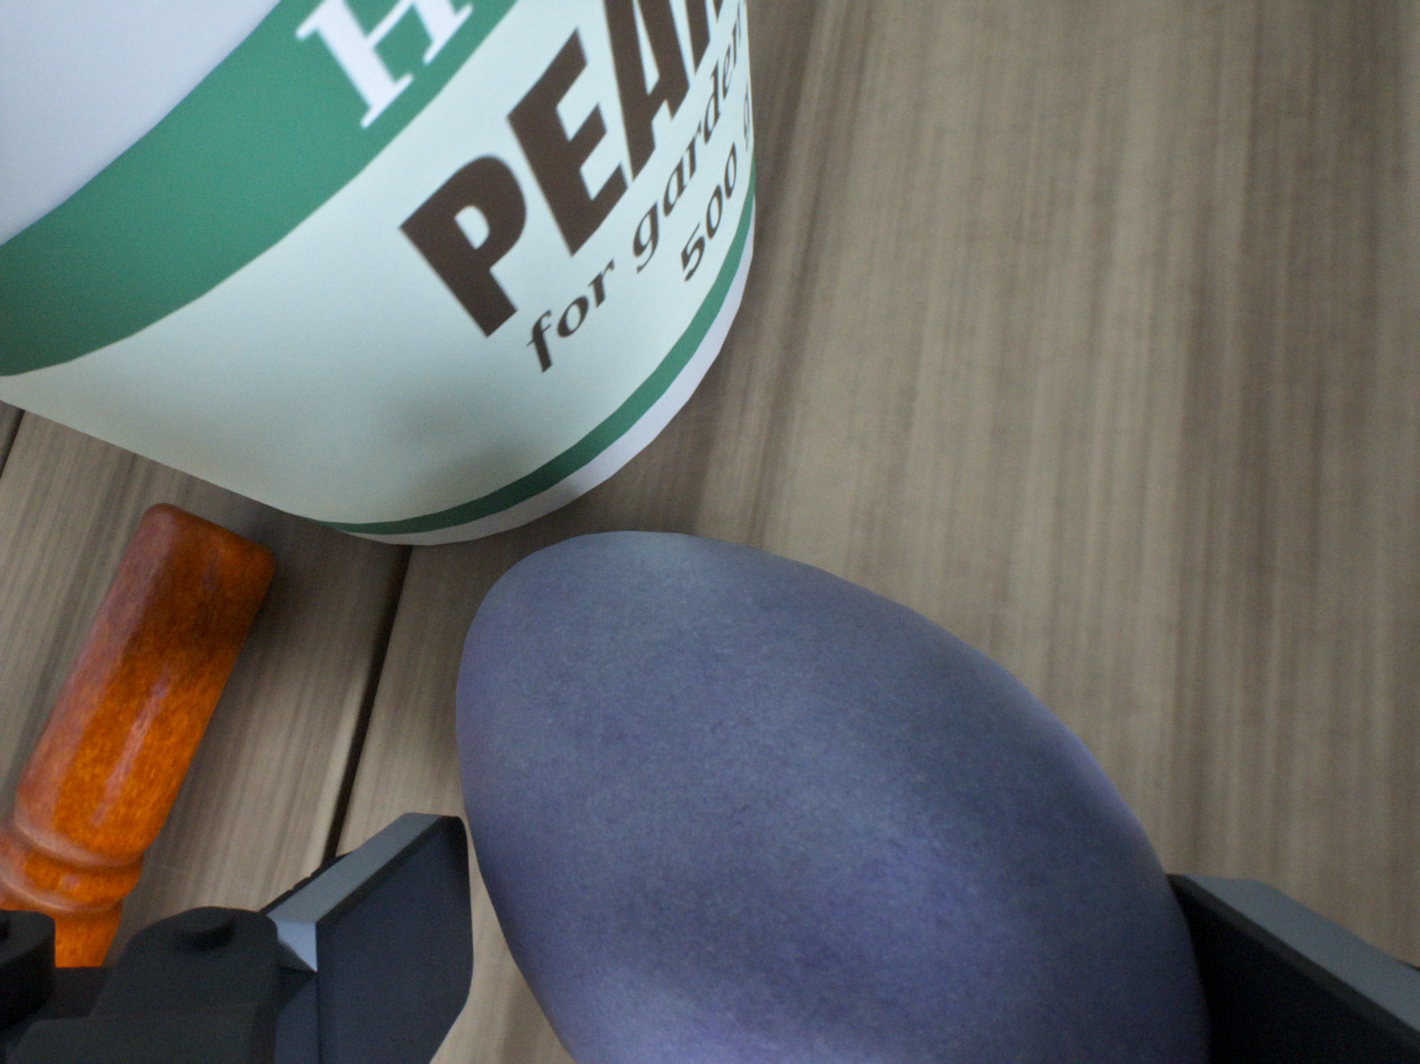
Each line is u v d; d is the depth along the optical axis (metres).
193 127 0.054
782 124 0.142
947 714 0.064
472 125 0.065
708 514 0.128
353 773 0.154
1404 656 0.086
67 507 0.215
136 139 0.054
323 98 0.056
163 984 0.056
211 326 0.072
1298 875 0.085
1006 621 0.105
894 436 0.118
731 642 0.072
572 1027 0.072
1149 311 0.107
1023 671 0.102
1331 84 0.104
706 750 0.066
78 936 0.144
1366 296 0.096
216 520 0.185
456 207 0.070
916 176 0.127
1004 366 0.113
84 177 0.055
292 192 0.061
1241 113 0.108
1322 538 0.092
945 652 0.070
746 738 0.065
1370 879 0.083
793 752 0.063
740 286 0.130
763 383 0.130
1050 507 0.106
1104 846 0.060
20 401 0.091
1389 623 0.088
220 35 0.050
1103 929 0.057
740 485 0.127
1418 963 0.080
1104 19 0.120
